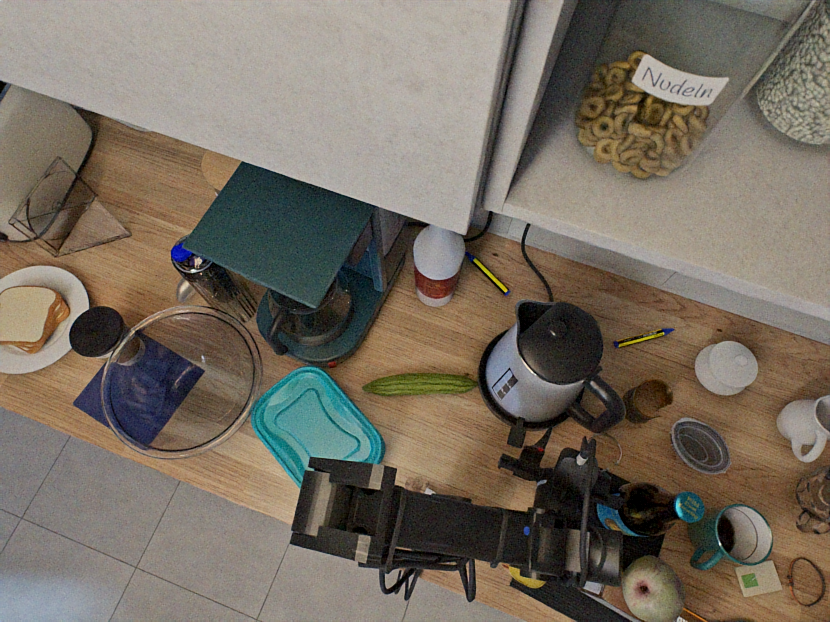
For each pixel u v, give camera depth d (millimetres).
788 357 987
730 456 923
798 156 465
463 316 1004
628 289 1029
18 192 956
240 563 1677
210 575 1664
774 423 944
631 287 1030
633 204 446
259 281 669
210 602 1639
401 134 362
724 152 465
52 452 1783
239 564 1676
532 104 339
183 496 1742
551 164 458
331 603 1643
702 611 841
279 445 833
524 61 312
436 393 929
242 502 884
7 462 1769
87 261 1029
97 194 1081
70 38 399
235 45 341
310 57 327
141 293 1009
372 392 935
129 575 1660
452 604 1648
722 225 440
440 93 315
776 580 853
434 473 905
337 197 713
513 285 1027
